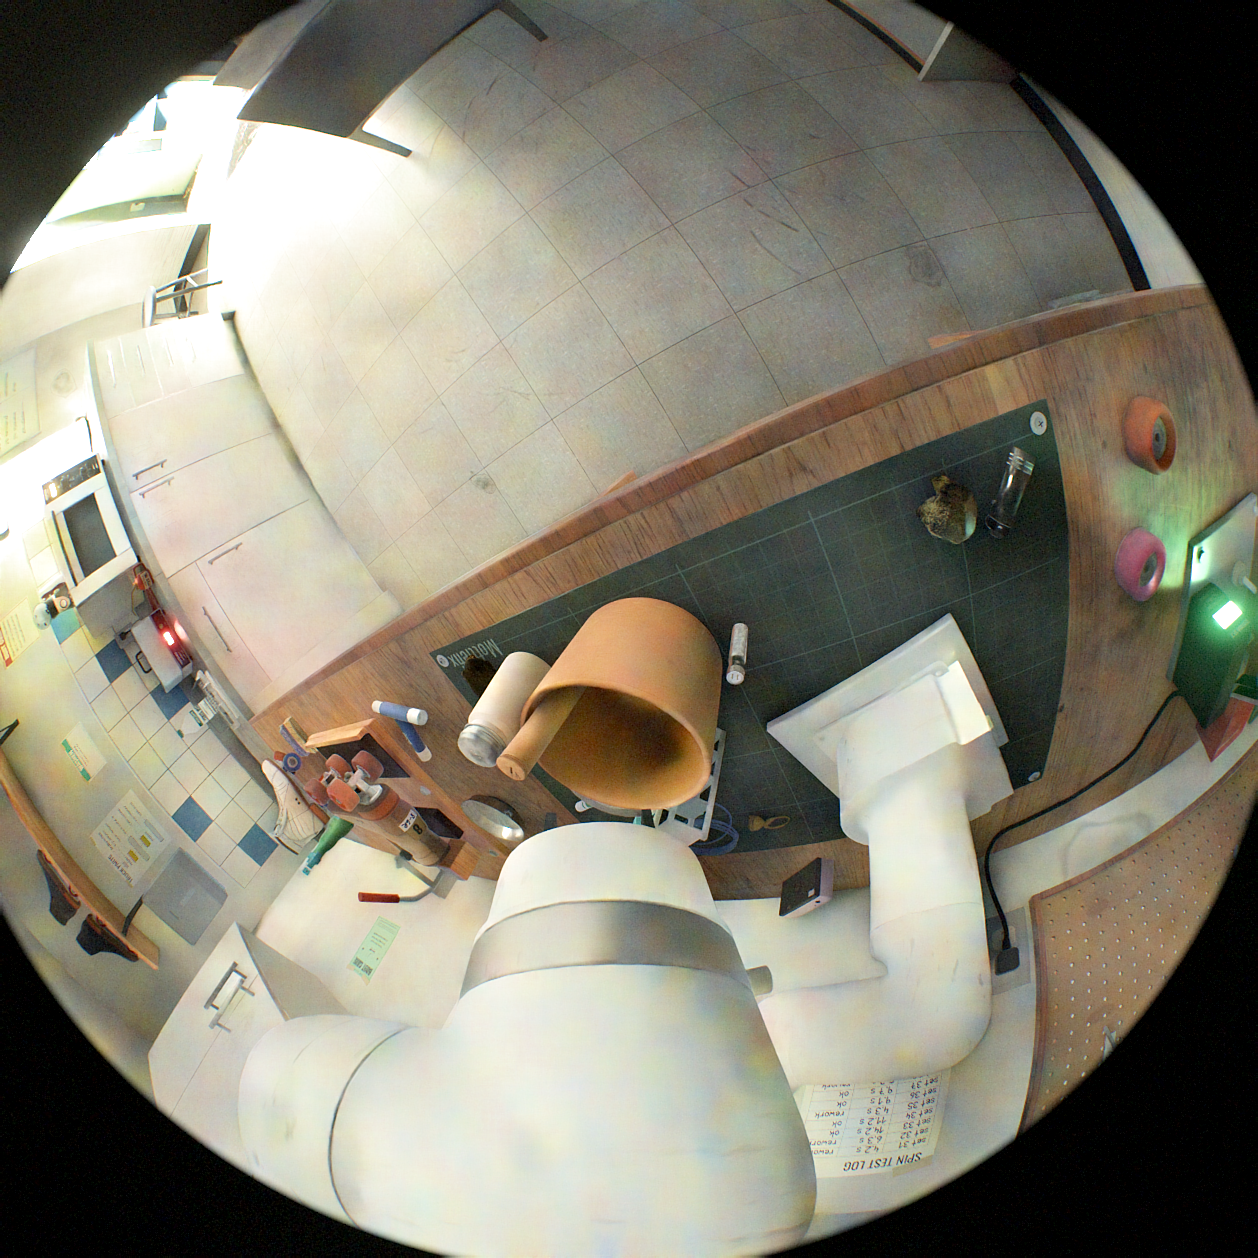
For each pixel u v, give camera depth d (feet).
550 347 3.505
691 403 3.427
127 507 2.604
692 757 0.966
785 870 1.573
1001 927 0.790
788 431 0.761
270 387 4.706
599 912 0.260
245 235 3.251
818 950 1.359
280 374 4.527
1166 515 0.371
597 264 2.956
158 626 3.159
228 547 3.896
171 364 3.063
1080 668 0.693
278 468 4.727
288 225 3.129
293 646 4.398
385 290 3.526
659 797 0.942
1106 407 0.391
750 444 0.801
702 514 0.912
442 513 4.892
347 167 2.571
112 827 2.178
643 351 3.301
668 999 0.180
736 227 2.443
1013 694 0.817
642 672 0.795
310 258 3.412
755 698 1.110
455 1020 0.189
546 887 0.342
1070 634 0.675
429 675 1.556
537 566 1.124
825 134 1.595
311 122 1.206
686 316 3.023
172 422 3.244
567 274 3.072
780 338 2.877
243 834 3.953
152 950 1.628
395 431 4.485
